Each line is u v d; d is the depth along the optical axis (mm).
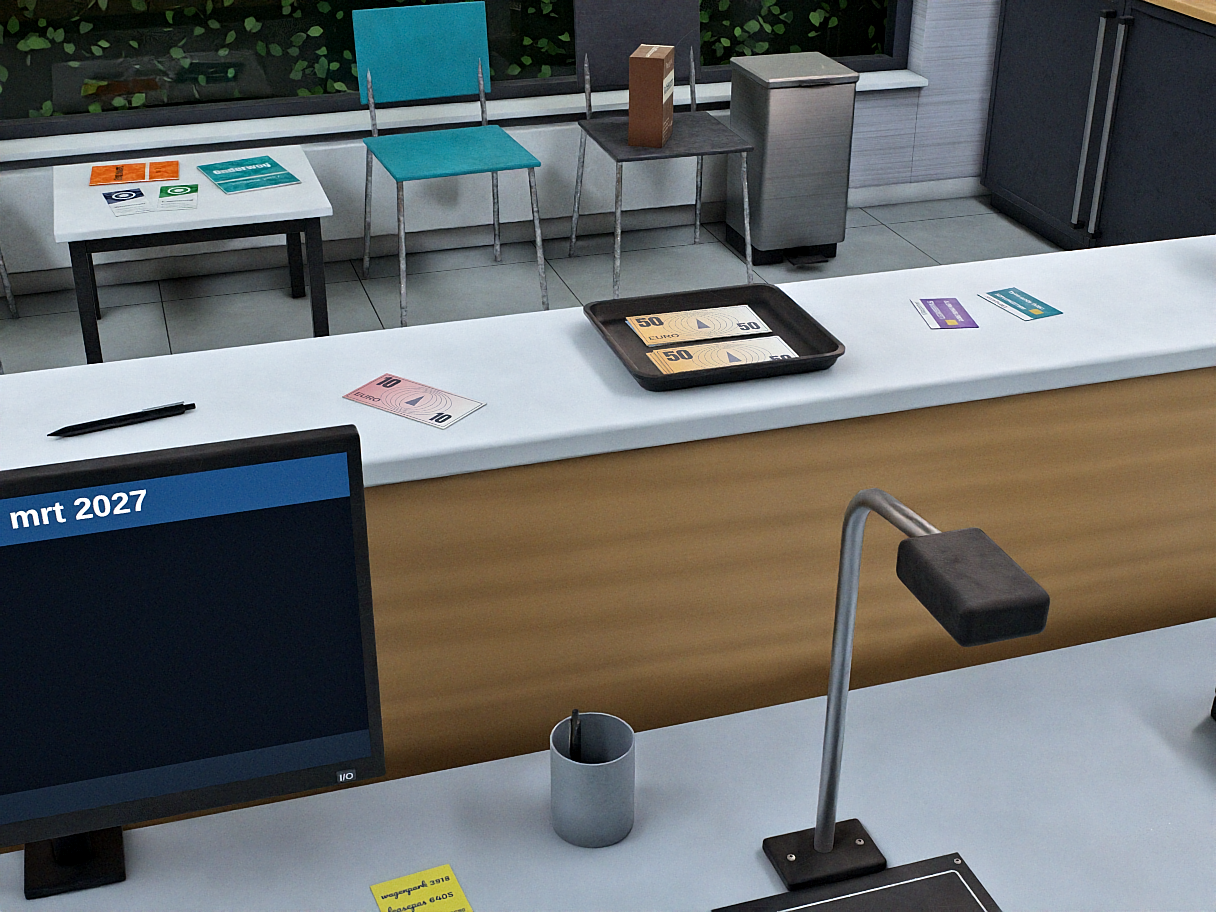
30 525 1151
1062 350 1644
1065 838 1485
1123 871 1444
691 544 1581
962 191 5591
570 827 1465
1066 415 1658
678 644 1634
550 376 1578
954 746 1610
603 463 1506
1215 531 1807
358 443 1205
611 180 5059
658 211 5258
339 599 1261
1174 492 1758
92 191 4178
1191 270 1859
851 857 1441
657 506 1548
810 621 1676
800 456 1574
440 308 4636
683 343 1644
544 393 1542
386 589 1494
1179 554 1805
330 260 4979
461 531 1491
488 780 1558
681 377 1532
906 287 1802
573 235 4987
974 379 1587
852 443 1587
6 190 4487
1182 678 1717
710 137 4620
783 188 4812
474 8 4617
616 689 1635
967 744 1613
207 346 4379
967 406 1611
